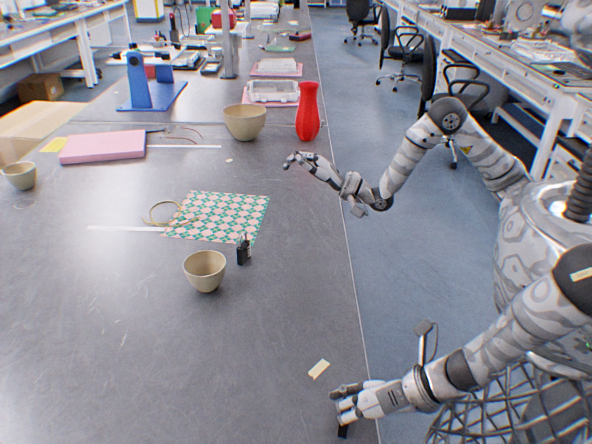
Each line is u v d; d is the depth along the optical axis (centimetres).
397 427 165.5
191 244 119.4
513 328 46.5
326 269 111.4
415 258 255.3
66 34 468.8
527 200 74.6
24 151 270.1
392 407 60.4
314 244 120.5
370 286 233.8
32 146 267.6
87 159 161.3
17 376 82.3
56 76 495.3
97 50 710.4
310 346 90.1
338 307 99.9
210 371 84.3
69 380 81.8
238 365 85.7
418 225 285.3
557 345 73.6
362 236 273.5
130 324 94.2
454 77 434.3
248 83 235.4
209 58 307.8
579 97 251.1
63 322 94.2
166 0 1208.1
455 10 484.6
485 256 258.1
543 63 312.8
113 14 589.9
